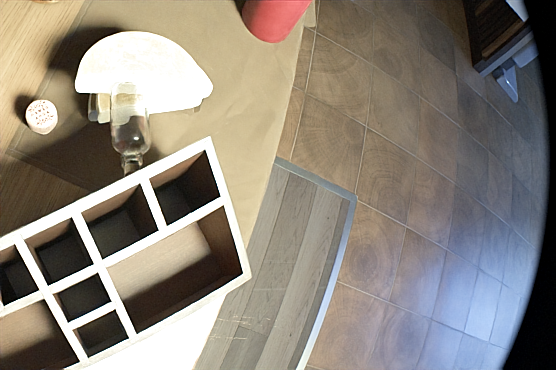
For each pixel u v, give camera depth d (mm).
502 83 1518
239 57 566
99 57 476
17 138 542
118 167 529
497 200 1370
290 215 1415
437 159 1447
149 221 414
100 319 475
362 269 1344
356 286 1328
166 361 464
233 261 435
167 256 492
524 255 1264
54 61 570
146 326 426
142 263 491
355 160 1461
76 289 485
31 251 395
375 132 1491
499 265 1275
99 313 395
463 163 1435
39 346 467
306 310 1318
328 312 1309
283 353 1281
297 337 1293
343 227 1393
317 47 1600
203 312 479
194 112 541
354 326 1285
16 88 561
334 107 1524
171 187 514
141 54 477
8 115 552
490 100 1525
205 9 589
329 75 1563
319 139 1489
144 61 473
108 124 544
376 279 1328
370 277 1333
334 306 1314
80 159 533
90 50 480
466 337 1201
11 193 524
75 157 533
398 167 1446
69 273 490
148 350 468
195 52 569
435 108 1516
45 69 568
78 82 473
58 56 572
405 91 1541
